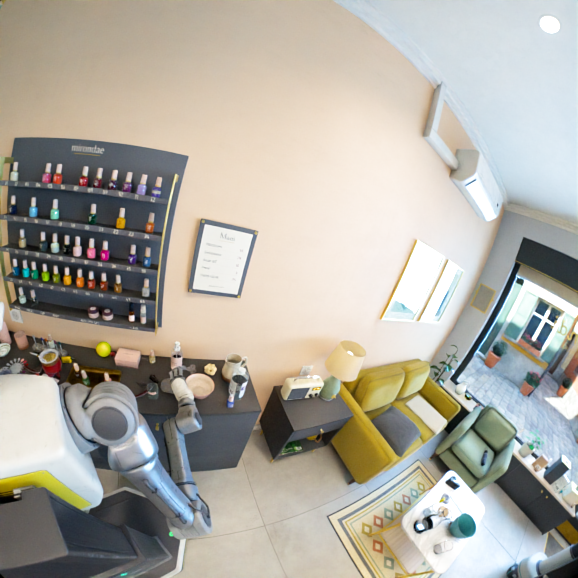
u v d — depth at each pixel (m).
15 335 0.475
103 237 0.616
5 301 0.465
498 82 0.487
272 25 0.458
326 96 0.691
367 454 1.121
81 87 0.329
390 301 1.406
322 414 1.215
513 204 1.613
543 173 0.840
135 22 0.271
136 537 0.244
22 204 0.390
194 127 0.595
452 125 0.971
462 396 1.984
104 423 0.224
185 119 0.568
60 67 0.231
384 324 1.538
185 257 0.801
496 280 1.883
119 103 0.436
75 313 0.630
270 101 0.639
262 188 0.797
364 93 0.727
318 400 1.326
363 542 0.757
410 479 1.288
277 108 0.662
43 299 0.567
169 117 0.542
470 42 0.369
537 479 0.702
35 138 0.317
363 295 1.292
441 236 1.380
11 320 0.505
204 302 0.919
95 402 0.230
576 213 0.816
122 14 0.222
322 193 0.899
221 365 1.053
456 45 0.437
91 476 0.173
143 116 0.501
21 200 0.381
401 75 0.717
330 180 0.884
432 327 1.990
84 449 0.190
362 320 1.401
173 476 0.418
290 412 1.168
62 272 0.579
